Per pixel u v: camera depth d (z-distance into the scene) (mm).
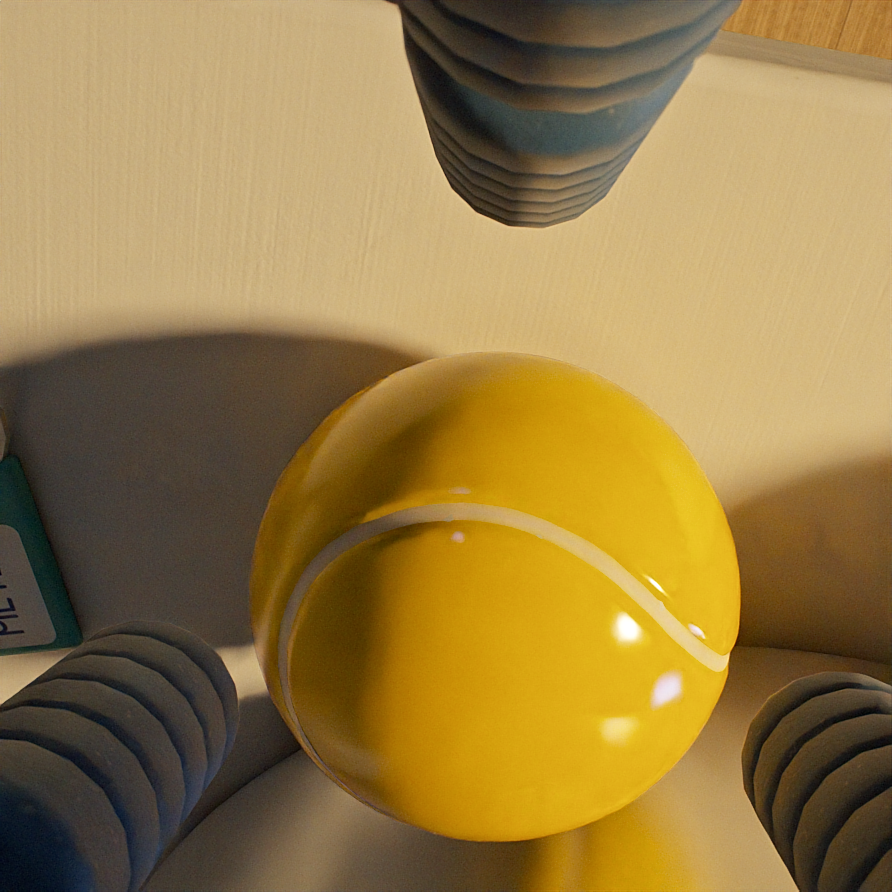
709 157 161
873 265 170
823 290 172
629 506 133
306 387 178
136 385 177
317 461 143
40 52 151
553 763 132
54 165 159
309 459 145
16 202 161
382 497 133
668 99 62
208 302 170
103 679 86
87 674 87
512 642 127
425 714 130
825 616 204
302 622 137
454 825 141
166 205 162
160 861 233
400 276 169
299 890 183
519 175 70
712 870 162
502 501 130
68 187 160
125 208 162
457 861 172
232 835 206
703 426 183
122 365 175
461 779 133
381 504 133
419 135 158
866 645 208
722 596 141
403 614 129
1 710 81
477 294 170
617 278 170
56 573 192
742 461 187
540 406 138
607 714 131
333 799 194
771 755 93
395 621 129
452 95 61
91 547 192
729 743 181
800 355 177
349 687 133
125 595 198
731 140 159
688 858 164
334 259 167
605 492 133
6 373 175
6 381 176
